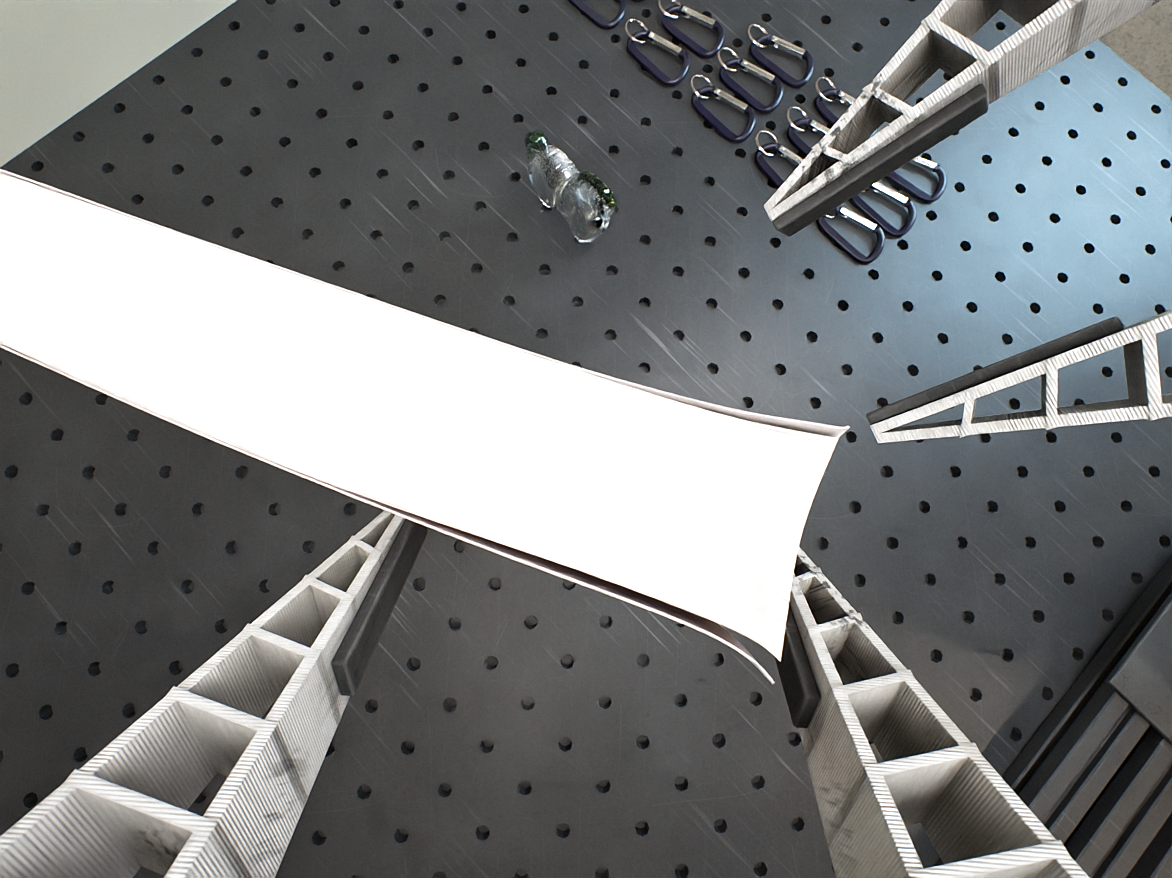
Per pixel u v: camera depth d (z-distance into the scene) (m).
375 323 0.071
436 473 0.066
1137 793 0.477
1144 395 0.067
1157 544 0.556
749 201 0.602
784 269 0.590
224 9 0.614
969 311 0.604
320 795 0.485
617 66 0.623
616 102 0.616
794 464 0.063
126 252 0.077
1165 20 0.875
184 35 0.605
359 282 0.567
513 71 0.617
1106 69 0.651
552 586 0.524
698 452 0.064
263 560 0.516
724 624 0.059
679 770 0.501
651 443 0.065
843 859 0.060
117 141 0.582
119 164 0.578
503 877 0.480
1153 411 0.066
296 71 0.605
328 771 0.489
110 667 0.495
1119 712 0.487
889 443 0.562
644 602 0.069
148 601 0.506
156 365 0.072
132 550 0.513
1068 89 0.644
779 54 0.635
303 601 0.076
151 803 0.050
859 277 0.592
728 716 0.511
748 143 0.614
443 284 0.570
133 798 0.050
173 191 0.575
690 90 0.622
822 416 0.564
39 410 0.531
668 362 0.567
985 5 0.078
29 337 0.075
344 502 0.529
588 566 0.062
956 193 0.615
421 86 0.613
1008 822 0.055
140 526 0.517
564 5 0.634
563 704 0.506
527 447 0.066
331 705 0.070
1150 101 0.646
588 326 0.569
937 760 0.058
